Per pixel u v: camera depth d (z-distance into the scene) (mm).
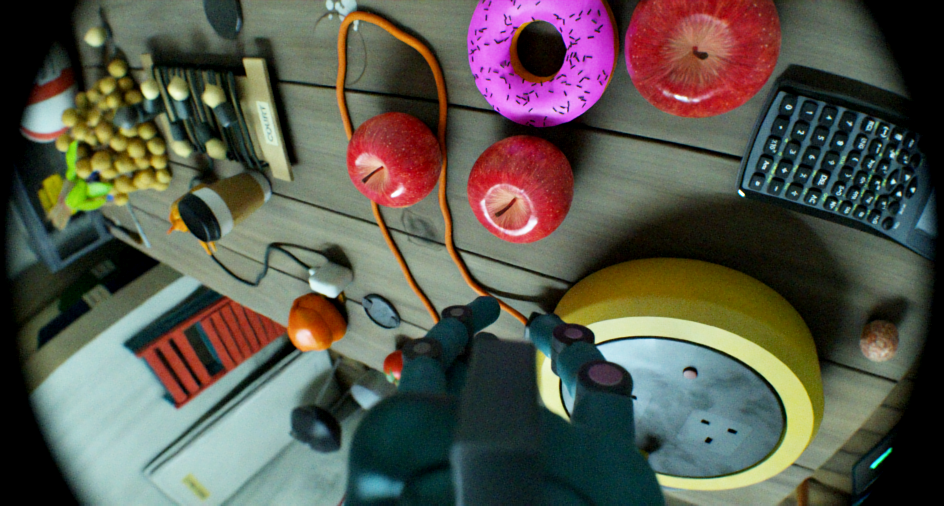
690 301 276
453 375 193
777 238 284
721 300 272
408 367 161
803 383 257
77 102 528
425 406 100
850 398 319
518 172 279
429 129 354
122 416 1773
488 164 291
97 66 598
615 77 279
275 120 430
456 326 190
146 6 456
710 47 195
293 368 2498
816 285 287
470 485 67
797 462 385
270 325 2270
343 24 344
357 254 526
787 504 1600
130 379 1785
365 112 395
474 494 67
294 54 394
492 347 88
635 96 280
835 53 209
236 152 479
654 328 289
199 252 761
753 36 178
